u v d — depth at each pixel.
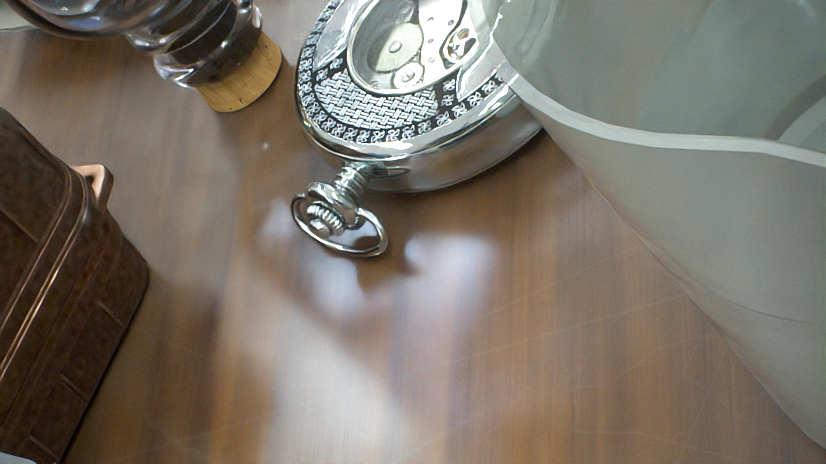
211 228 0.274
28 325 0.249
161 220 0.281
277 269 0.261
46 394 0.253
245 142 0.282
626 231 0.233
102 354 0.263
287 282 0.259
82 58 0.319
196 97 0.295
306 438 0.239
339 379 0.243
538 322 0.231
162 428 0.254
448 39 0.258
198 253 0.272
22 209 0.247
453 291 0.242
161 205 0.283
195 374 0.257
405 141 0.246
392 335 0.243
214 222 0.274
